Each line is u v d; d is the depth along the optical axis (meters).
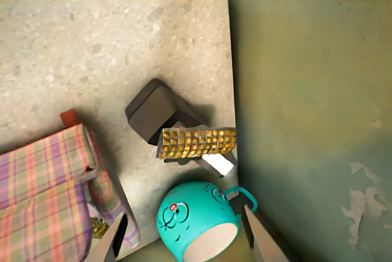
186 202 0.391
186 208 0.386
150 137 0.281
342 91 0.237
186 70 0.332
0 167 0.247
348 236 0.318
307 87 0.276
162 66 0.314
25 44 0.237
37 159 0.249
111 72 0.289
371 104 0.216
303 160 0.339
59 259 0.169
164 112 0.281
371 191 0.255
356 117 0.235
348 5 0.198
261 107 0.378
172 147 0.288
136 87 0.314
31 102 0.268
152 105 0.292
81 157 0.244
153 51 0.297
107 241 0.159
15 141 0.283
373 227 0.273
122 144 0.352
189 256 0.428
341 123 0.254
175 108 0.279
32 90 0.262
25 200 0.214
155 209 0.468
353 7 0.195
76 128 0.275
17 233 0.187
